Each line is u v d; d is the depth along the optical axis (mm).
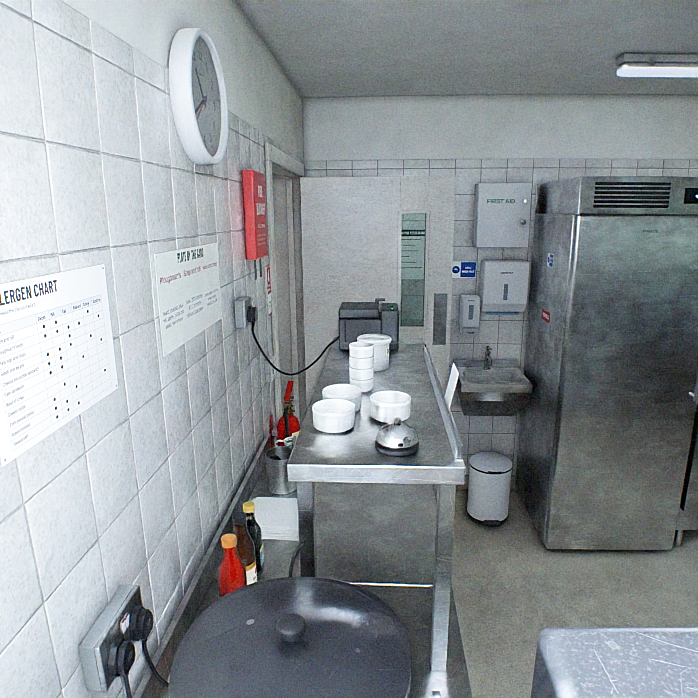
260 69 1990
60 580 737
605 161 3038
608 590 2576
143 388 1011
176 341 1171
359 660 706
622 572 2705
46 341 706
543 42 2049
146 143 1011
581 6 1674
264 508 1612
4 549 624
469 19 1806
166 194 1112
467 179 3111
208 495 1402
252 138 1857
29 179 668
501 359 3356
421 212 2940
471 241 3194
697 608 2431
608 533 2802
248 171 1708
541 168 3071
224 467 1548
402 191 2918
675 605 2457
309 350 3148
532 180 3091
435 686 1031
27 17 655
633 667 120
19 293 650
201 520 1344
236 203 1660
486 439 3491
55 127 720
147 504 1027
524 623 2381
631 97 2952
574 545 2831
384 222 2961
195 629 779
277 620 771
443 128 3056
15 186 642
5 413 626
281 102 2421
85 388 804
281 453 1840
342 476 967
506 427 3462
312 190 2930
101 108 842
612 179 2384
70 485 765
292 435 2175
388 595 1289
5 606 623
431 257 3000
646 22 1802
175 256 1161
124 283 931
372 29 1907
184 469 1227
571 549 2907
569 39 2008
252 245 1764
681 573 2680
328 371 1533
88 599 810
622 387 2608
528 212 3029
